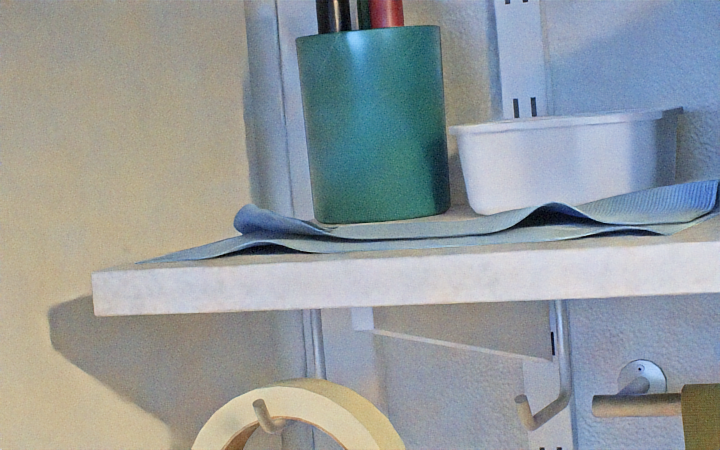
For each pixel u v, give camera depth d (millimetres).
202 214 918
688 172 931
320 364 800
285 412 759
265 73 1003
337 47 868
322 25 893
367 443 745
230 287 704
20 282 754
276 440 987
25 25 768
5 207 747
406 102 871
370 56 865
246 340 959
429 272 671
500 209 840
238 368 948
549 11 952
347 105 869
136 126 857
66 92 798
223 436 771
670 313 942
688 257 633
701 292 633
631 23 935
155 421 859
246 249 774
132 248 847
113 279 724
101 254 819
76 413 791
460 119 977
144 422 848
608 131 814
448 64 976
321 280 688
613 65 941
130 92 853
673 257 635
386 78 867
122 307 723
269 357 985
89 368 804
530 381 962
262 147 1008
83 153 809
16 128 758
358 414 752
